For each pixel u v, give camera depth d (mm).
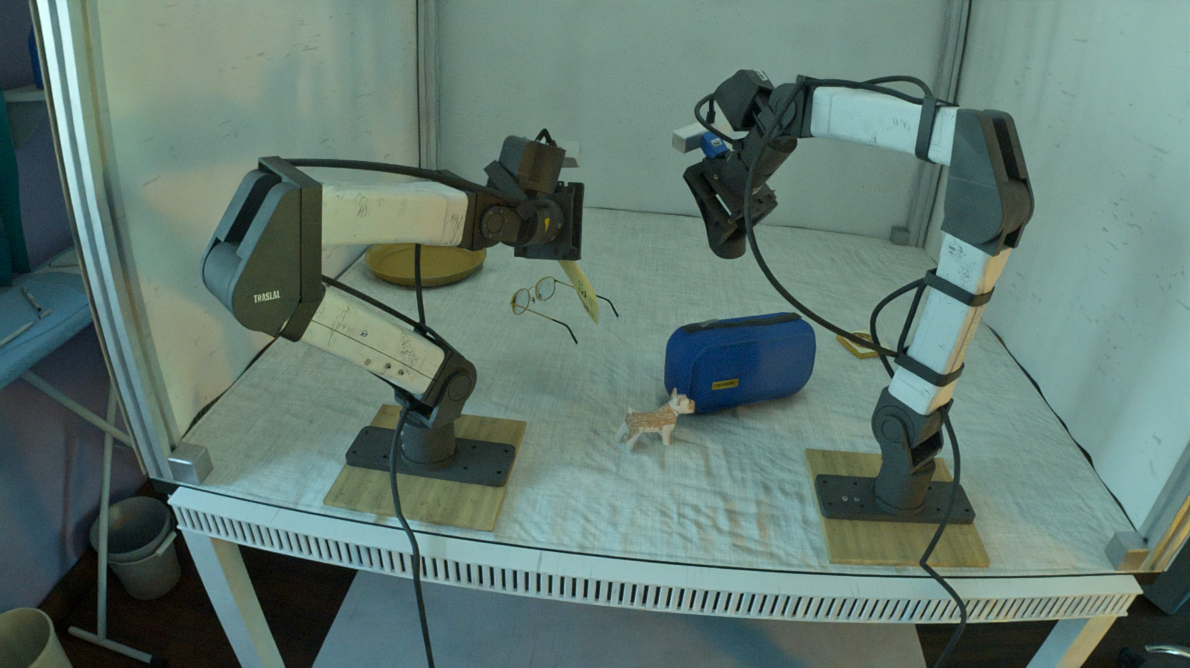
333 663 1222
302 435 846
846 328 1208
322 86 1119
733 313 1234
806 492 808
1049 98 1034
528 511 758
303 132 1085
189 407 842
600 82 1583
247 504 728
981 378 1072
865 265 1496
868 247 1605
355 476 774
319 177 1165
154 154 712
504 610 1389
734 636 1353
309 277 559
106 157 577
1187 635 1520
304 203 531
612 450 866
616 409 947
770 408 968
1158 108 739
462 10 1528
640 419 858
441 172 712
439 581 710
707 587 675
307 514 726
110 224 597
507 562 691
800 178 1643
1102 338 874
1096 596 647
